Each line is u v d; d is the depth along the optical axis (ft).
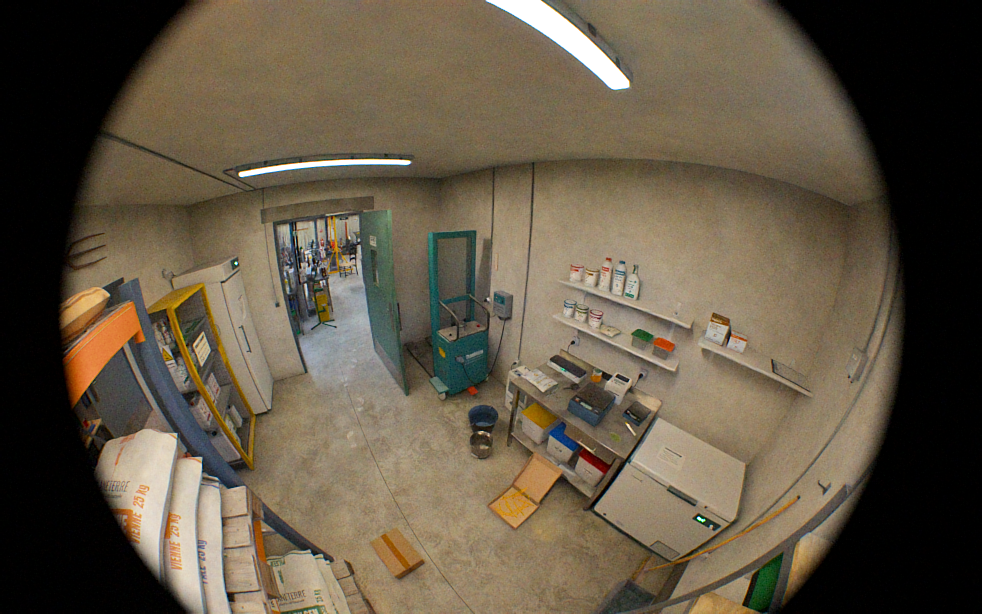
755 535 1.162
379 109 2.861
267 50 0.819
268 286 8.291
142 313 0.884
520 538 4.616
